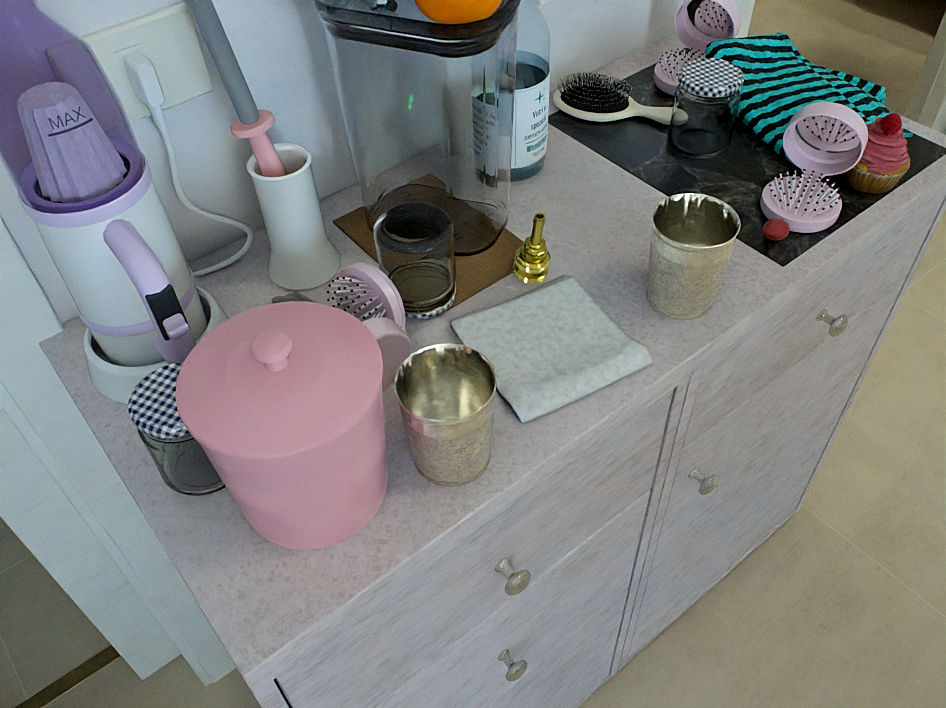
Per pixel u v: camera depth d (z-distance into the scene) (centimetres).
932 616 132.2
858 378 117.1
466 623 75.4
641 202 85.6
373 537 60.4
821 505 146.4
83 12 62.7
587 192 87.1
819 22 264.5
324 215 86.0
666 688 126.1
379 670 69.0
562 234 82.6
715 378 79.9
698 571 122.8
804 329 88.7
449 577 67.2
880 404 161.0
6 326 72.2
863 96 92.2
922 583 136.0
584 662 110.9
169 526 61.7
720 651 129.6
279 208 72.1
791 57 97.8
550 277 78.5
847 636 130.5
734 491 109.3
